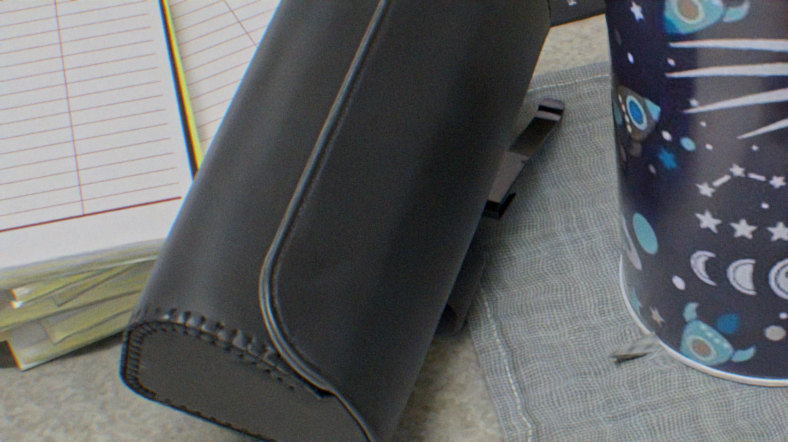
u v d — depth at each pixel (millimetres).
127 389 672
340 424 602
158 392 614
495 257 709
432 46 652
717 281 641
